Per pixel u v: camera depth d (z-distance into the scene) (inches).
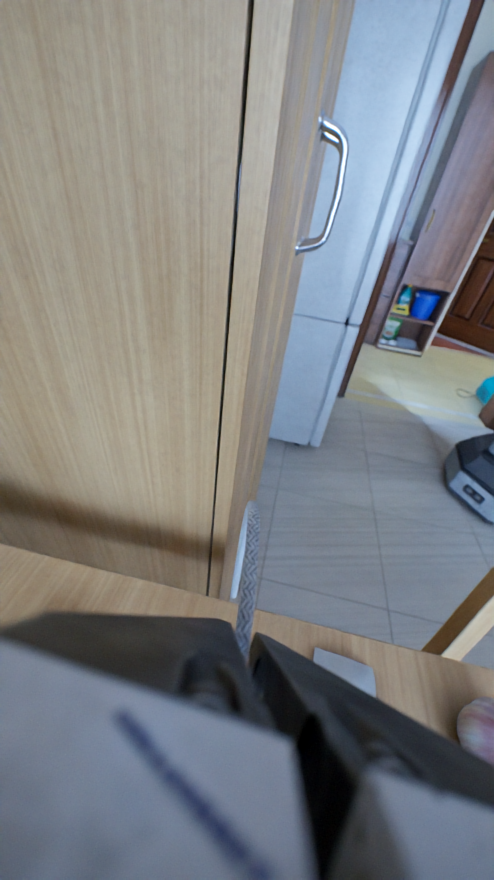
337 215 41.86
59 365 10.67
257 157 6.56
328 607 41.59
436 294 115.21
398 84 34.08
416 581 46.36
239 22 5.48
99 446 12.76
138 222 7.64
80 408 11.69
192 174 6.88
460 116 85.99
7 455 14.26
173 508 14.38
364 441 72.79
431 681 10.17
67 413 11.97
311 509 54.46
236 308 8.50
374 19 31.79
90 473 13.94
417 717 9.39
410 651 10.79
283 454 65.13
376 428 77.84
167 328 9.15
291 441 66.10
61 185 7.46
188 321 8.91
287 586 43.07
